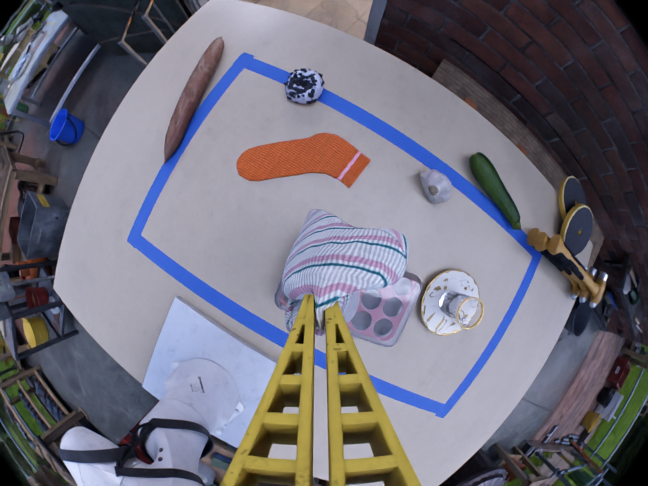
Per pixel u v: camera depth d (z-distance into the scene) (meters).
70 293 0.494
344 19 1.356
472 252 0.495
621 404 4.307
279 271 0.494
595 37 0.158
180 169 0.487
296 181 0.489
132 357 0.500
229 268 0.494
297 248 0.164
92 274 0.493
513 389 0.509
